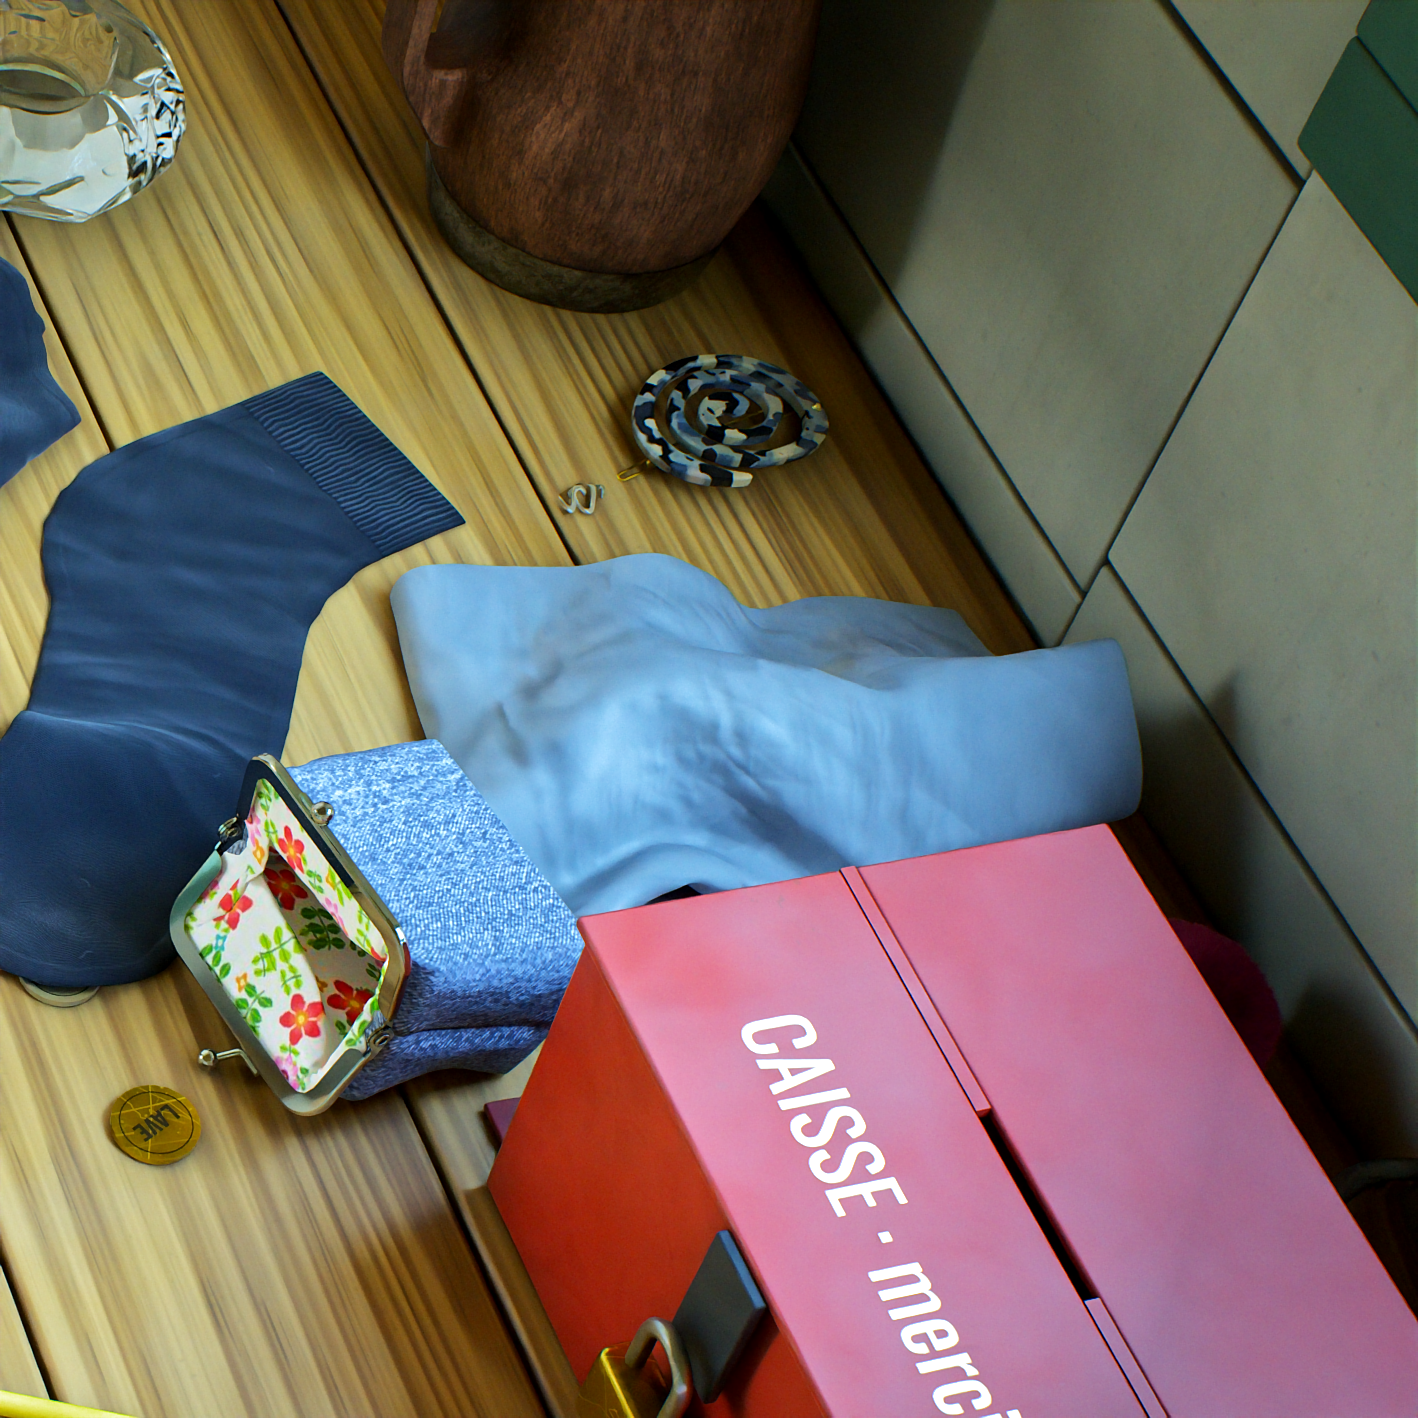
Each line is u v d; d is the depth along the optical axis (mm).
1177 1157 990
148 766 1173
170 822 1173
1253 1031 1131
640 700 1168
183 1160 1097
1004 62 1256
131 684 1208
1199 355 1181
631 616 1214
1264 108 1135
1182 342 1188
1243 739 1191
